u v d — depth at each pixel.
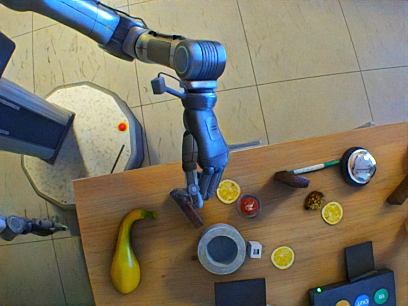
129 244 0.793
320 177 0.831
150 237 0.823
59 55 1.812
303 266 0.814
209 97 0.612
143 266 0.817
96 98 1.526
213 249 0.793
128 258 0.770
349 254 0.794
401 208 0.823
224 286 0.758
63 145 1.511
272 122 1.772
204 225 0.824
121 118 1.518
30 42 1.822
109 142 1.510
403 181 0.814
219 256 0.791
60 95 1.530
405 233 0.817
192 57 0.573
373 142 0.837
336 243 0.818
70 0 0.659
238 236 0.733
